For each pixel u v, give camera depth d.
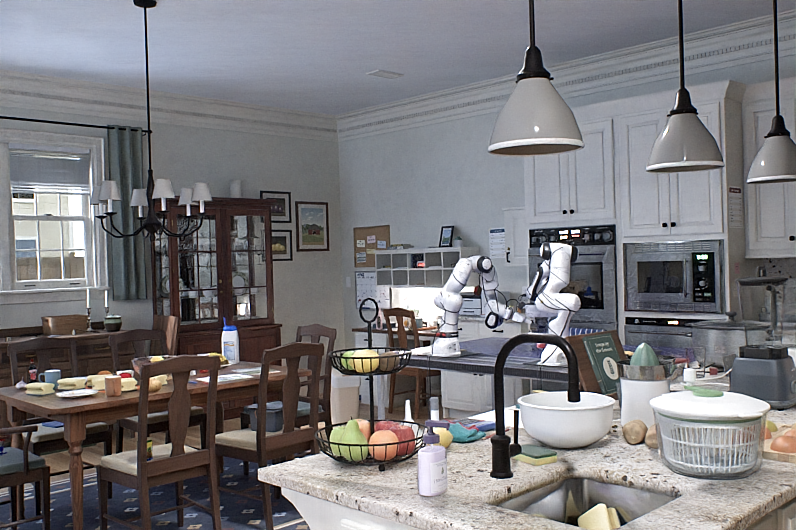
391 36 5.619
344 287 8.974
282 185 8.431
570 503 1.947
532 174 6.349
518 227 6.961
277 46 5.791
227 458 5.892
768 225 5.341
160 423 5.172
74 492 3.969
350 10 5.008
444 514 1.609
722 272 5.275
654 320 5.638
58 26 5.160
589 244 5.986
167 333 7.056
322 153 8.821
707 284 5.345
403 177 8.266
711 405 1.788
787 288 5.581
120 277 7.065
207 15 5.024
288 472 1.967
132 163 7.181
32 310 6.618
